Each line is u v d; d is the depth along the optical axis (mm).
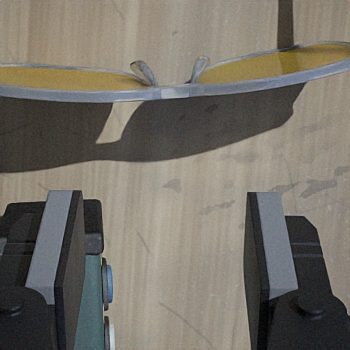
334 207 354
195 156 345
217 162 346
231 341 362
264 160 348
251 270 182
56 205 186
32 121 336
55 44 331
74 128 338
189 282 355
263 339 167
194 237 351
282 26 337
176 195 347
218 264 355
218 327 360
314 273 172
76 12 329
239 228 352
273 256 170
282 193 351
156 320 357
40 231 177
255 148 346
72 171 342
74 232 180
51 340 147
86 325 296
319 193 352
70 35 331
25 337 148
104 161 342
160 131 341
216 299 358
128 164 343
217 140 344
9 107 334
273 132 346
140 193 346
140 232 349
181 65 337
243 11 335
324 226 355
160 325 358
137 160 343
